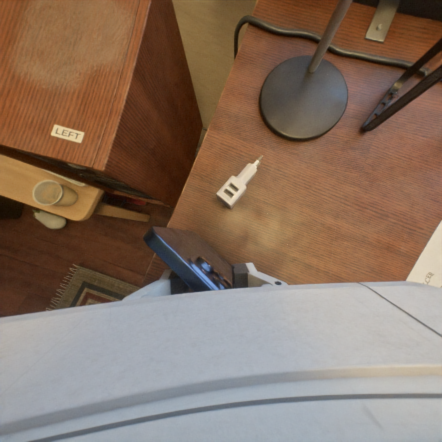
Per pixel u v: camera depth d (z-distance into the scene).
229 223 0.256
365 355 0.053
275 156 0.268
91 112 0.225
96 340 0.060
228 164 0.267
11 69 0.231
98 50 0.234
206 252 0.186
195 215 0.258
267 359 0.051
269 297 0.076
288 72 0.272
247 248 0.252
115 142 0.225
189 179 0.265
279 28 0.282
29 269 1.100
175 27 0.303
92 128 0.222
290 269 0.248
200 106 0.689
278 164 0.266
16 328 0.069
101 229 1.122
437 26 0.286
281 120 0.264
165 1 0.268
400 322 0.065
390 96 0.275
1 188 0.639
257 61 0.285
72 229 1.125
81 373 0.051
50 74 0.230
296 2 0.295
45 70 0.231
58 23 0.238
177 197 0.476
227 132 0.273
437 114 0.271
